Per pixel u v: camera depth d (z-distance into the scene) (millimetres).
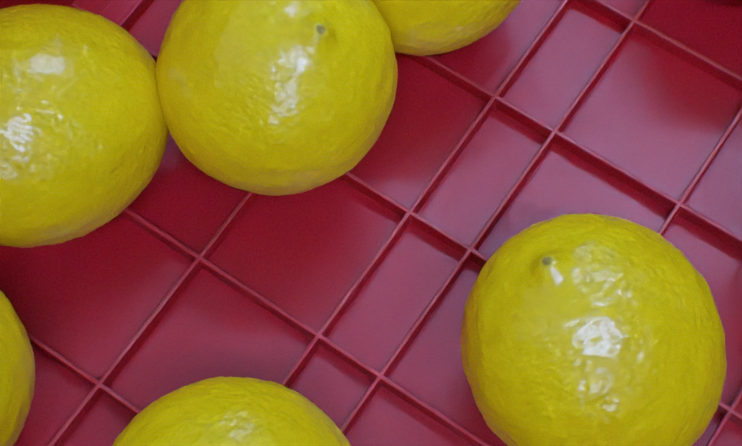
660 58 432
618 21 436
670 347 327
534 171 419
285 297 406
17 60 361
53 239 381
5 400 346
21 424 358
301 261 410
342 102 361
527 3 441
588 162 419
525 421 335
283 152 365
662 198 410
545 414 331
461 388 394
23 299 407
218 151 370
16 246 384
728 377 393
